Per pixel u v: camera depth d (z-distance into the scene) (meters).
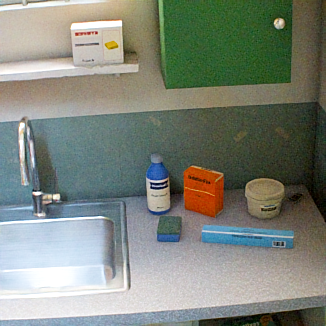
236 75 1.879
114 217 2.074
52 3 1.928
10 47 1.946
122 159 2.134
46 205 2.152
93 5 1.912
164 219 1.994
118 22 1.877
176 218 1.997
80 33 1.846
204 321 2.210
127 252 1.894
